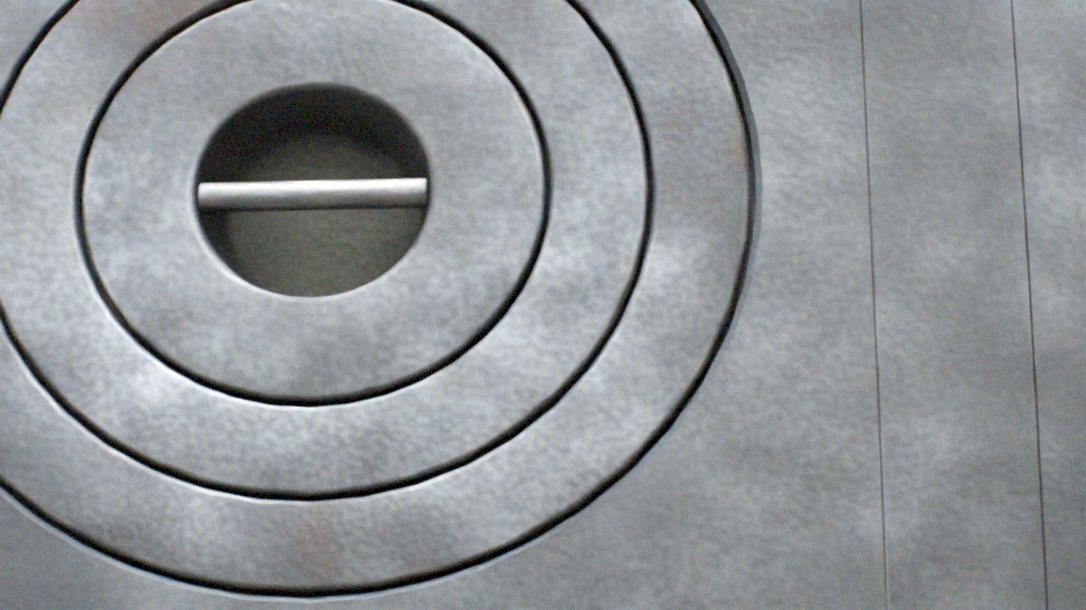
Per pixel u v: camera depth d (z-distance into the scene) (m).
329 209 0.695
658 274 0.683
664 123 0.693
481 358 0.679
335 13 0.704
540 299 0.683
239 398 0.687
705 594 0.662
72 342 0.684
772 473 0.669
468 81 0.698
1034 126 0.689
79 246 0.691
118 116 0.699
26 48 0.706
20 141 0.699
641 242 0.686
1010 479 0.666
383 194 0.692
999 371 0.673
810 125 0.692
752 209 0.695
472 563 0.670
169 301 0.686
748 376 0.675
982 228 0.683
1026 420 0.670
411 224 0.716
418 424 0.675
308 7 0.705
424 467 0.673
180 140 0.697
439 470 0.674
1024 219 0.683
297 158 0.722
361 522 0.670
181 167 0.695
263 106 0.703
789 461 0.669
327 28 0.703
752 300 0.680
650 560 0.664
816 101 0.693
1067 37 0.695
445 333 0.681
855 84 0.694
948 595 0.659
